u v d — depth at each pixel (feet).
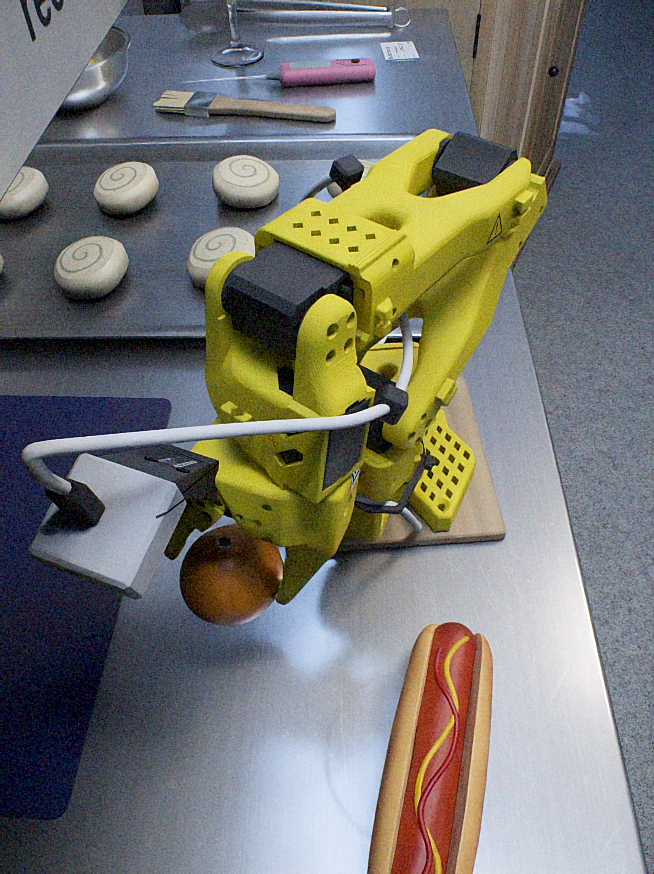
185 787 1.130
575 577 1.358
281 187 2.315
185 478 0.775
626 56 10.123
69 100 2.626
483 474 1.489
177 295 1.956
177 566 1.400
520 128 5.470
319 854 1.062
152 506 0.705
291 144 2.414
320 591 1.356
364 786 1.124
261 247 0.839
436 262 0.866
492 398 1.674
